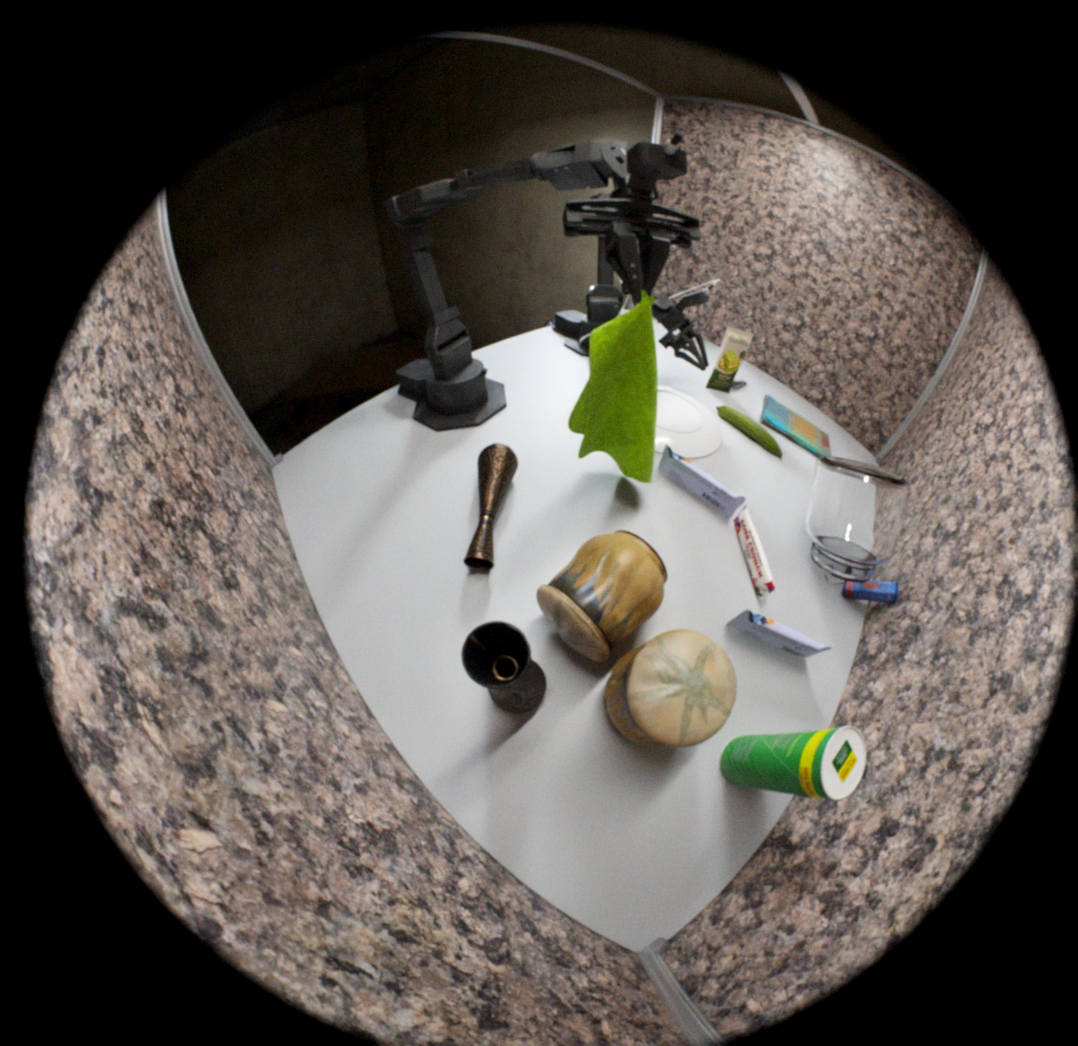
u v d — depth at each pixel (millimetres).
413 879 127
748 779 237
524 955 99
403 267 1961
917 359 369
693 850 238
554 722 329
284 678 198
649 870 228
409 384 623
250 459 410
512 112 486
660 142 403
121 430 67
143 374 91
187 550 143
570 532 464
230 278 1017
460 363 547
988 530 132
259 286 1315
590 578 308
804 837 180
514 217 1088
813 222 348
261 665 177
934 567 248
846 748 152
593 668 364
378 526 459
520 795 283
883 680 254
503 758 305
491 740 315
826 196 240
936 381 340
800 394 789
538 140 624
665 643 260
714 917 159
